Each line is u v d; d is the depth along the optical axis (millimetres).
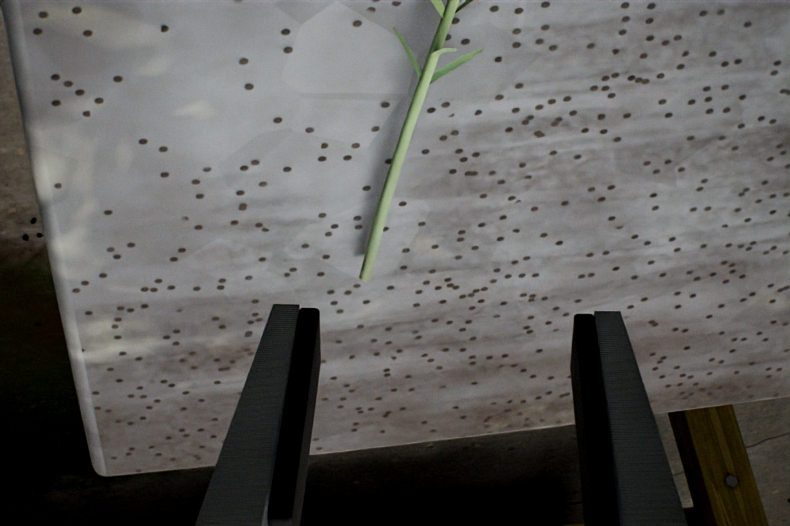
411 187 273
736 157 281
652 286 311
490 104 258
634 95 262
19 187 1562
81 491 2083
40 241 1638
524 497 2309
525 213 284
